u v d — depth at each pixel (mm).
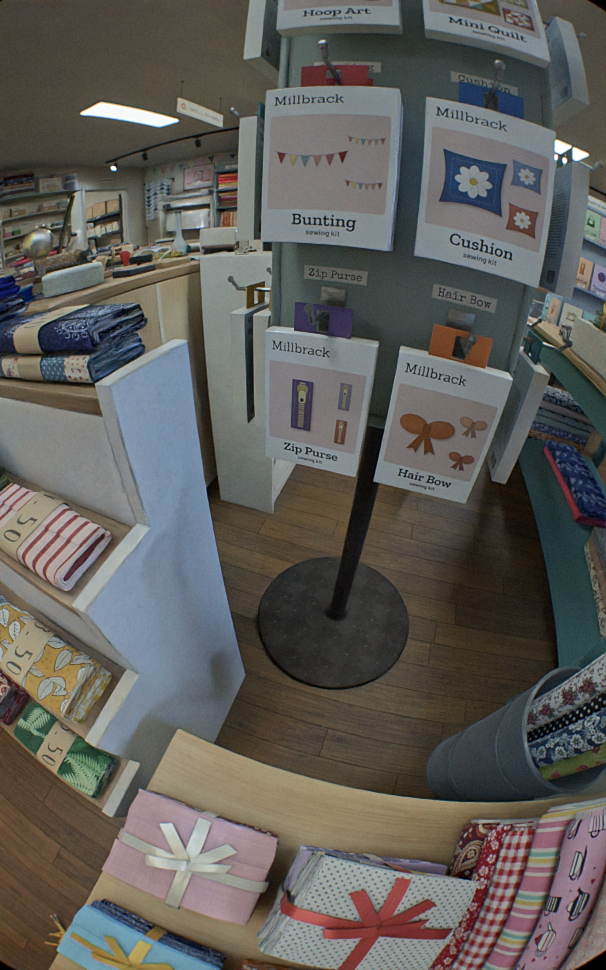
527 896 62
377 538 1264
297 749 702
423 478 396
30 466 352
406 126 206
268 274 801
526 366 355
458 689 814
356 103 168
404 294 326
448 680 839
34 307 500
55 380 263
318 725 755
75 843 395
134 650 328
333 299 353
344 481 1509
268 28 148
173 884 134
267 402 403
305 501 1404
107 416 249
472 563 1172
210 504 1368
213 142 3262
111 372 272
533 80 108
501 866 111
